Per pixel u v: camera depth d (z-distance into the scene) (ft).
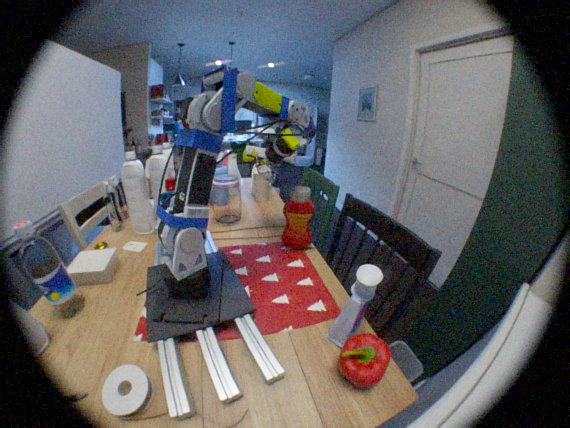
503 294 1.049
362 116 6.506
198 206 0.902
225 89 0.763
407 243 1.332
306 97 17.930
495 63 1.824
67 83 1.714
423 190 4.548
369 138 6.386
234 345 0.853
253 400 0.576
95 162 2.962
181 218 0.816
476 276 1.402
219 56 9.479
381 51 4.711
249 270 1.467
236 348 0.837
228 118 0.827
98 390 0.406
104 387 0.399
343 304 1.165
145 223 1.742
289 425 0.473
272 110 1.098
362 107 6.397
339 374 0.703
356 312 0.761
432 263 1.049
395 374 0.650
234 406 0.537
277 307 1.141
